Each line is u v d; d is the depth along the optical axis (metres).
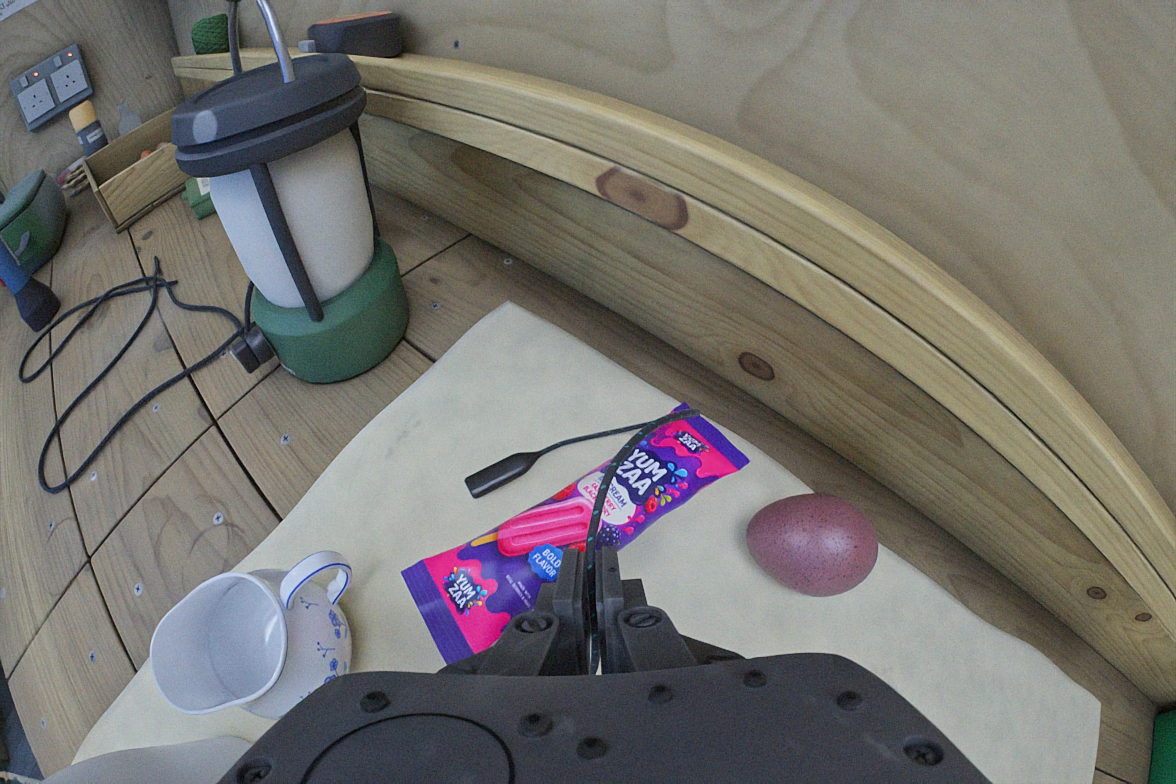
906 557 0.243
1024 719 0.169
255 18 0.282
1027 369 0.097
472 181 0.304
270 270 0.166
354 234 0.190
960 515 0.243
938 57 0.105
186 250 0.285
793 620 0.208
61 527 0.122
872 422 0.247
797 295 0.138
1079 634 0.211
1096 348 0.126
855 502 0.262
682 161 0.128
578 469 0.241
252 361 0.200
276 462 0.202
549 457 0.242
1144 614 0.148
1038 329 0.147
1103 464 0.088
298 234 0.159
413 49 0.240
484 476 0.215
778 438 0.282
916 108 0.127
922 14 0.096
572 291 0.329
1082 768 0.131
